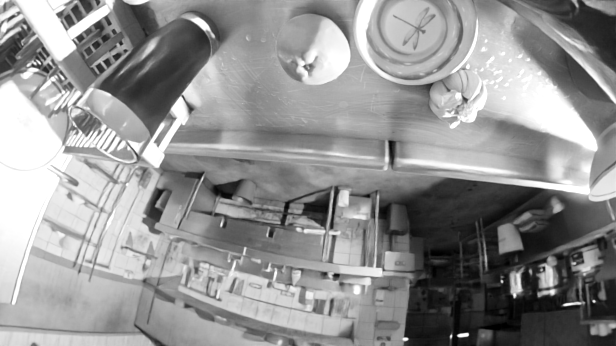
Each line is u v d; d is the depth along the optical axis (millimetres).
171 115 257
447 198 2026
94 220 1654
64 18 108
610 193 111
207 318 2086
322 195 2482
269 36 164
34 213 271
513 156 216
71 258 1281
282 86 213
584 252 694
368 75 183
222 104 250
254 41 170
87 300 1362
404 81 155
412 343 5309
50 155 238
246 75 206
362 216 2135
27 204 250
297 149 263
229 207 2912
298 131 273
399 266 1901
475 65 140
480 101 141
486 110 175
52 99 209
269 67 194
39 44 120
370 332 1865
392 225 2190
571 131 138
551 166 196
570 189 181
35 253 853
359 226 2339
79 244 1416
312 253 1832
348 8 132
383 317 1935
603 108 86
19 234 214
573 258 788
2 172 174
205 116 275
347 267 1699
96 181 1692
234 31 162
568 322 744
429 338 5272
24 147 180
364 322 1937
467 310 5303
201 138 297
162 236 2748
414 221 2742
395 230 2341
